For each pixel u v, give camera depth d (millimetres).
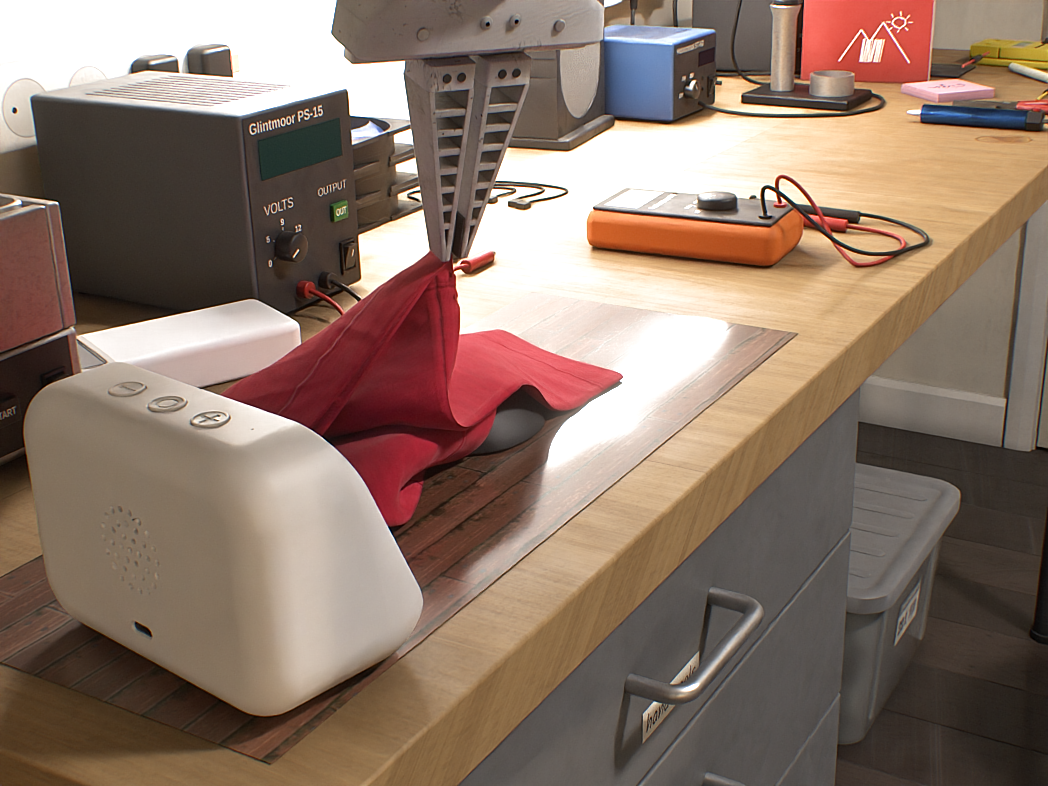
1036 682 2080
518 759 628
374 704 545
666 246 1084
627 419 797
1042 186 1342
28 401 753
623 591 663
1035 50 1842
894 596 1848
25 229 733
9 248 726
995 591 2325
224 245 940
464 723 553
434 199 697
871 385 2951
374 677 561
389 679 561
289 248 942
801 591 947
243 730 530
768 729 934
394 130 1196
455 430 703
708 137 1503
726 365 872
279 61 1297
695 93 1571
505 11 649
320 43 1341
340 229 1006
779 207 1089
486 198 710
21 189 1073
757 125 1556
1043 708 2019
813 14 1781
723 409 809
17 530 689
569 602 616
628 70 1568
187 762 514
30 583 639
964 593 2321
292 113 941
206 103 939
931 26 1741
